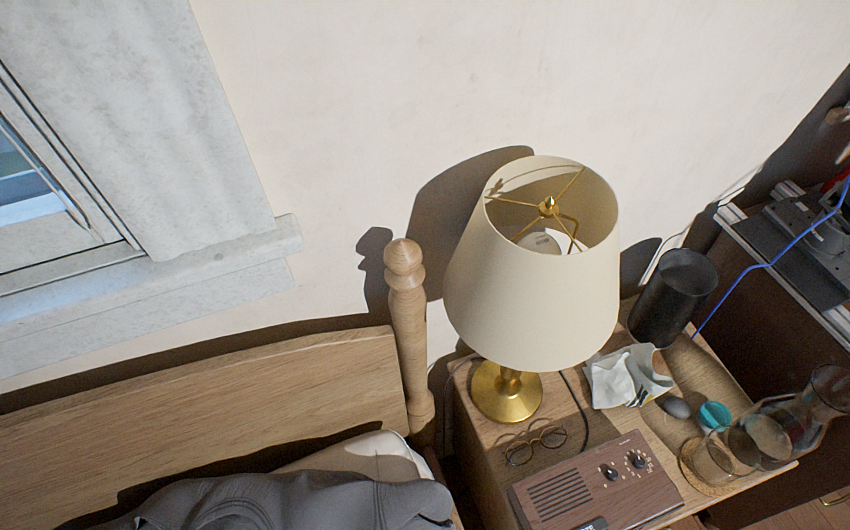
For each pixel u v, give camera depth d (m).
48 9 0.370
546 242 0.638
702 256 0.937
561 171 0.650
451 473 1.560
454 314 0.691
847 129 0.954
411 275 0.680
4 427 0.633
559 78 0.613
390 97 0.550
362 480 0.862
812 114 0.871
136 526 0.817
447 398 1.272
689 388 1.000
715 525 1.384
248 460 0.957
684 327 0.994
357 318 0.854
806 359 0.935
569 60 0.597
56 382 0.710
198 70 0.437
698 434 0.950
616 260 0.605
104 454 0.759
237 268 0.600
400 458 0.938
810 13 0.681
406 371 0.903
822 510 1.470
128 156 0.479
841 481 0.943
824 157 1.006
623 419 0.970
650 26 0.601
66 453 0.721
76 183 0.533
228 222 0.579
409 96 0.557
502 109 0.618
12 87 0.421
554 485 0.844
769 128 0.857
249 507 0.812
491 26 0.527
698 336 1.063
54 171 0.515
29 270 0.584
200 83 0.446
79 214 0.562
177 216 0.548
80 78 0.414
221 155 0.508
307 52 0.480
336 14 0.463
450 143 0.630
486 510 1.257
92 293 0.563
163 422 0.749
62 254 0.593
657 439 0.947
